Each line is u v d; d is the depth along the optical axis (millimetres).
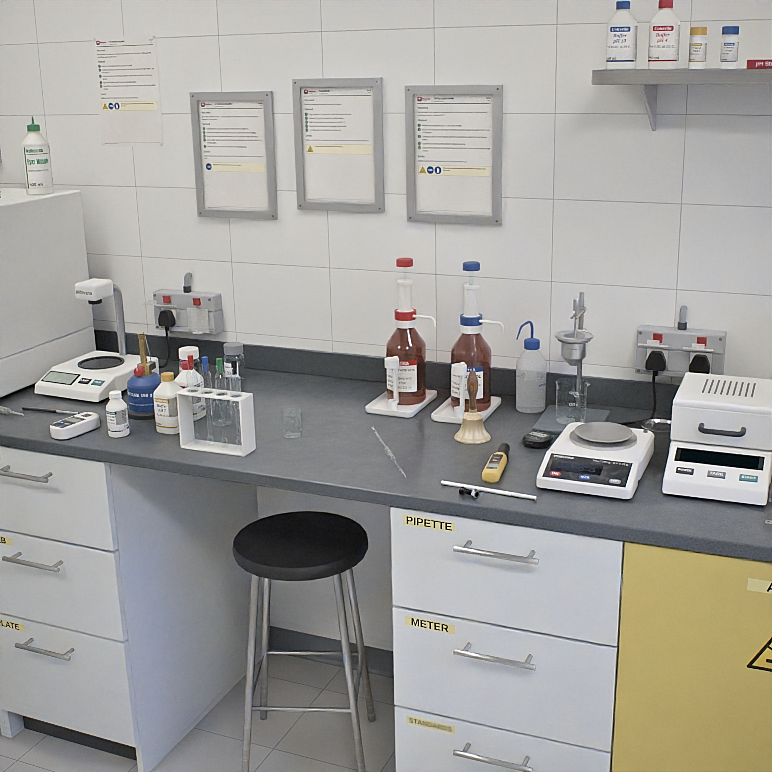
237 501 2974
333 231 2775
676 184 2403
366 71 2619
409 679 2230
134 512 2521
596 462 2106
